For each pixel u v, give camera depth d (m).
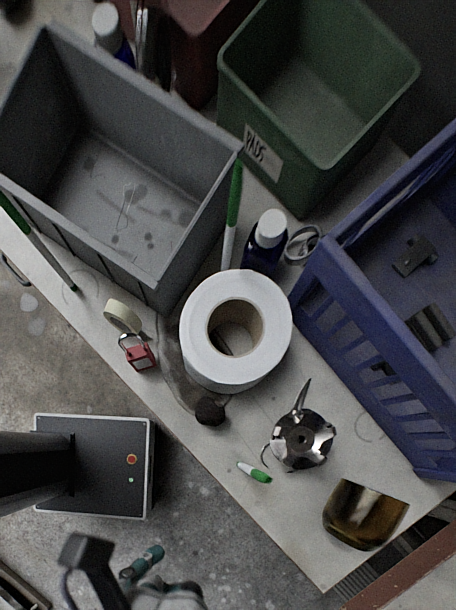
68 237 0.281
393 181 0.191
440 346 0.290
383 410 0.282
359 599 0.357
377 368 0.298
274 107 0.287
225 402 0.321
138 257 0.313
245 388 0.299
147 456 0.874
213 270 0.310
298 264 0.290
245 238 0.304
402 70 0.233
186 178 0.285
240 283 0.258
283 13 0.250
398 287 0.289
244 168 0.298
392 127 0.293
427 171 0.226
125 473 0.884
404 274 0.284
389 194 0.197
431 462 0.277
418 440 0.300
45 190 0.316
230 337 0.314
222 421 0.293
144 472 0.878
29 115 0.264
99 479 0.894
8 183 0.248
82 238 0.247
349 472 0.316
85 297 0.325
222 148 0.234
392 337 0.206
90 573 0.110
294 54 0.278
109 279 0.321
